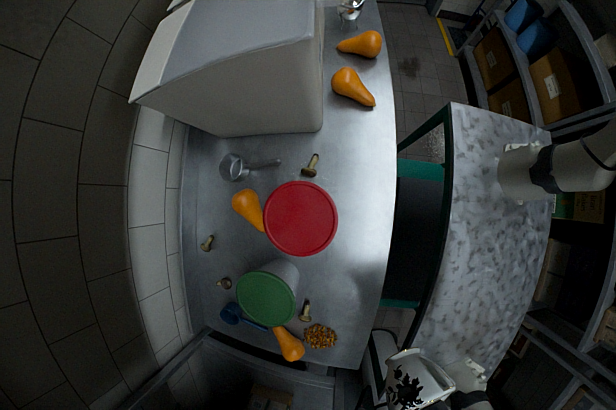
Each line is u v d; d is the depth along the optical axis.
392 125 0.317
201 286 0.444
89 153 0.173
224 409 0.402
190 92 0.186
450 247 0.308
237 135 0.394
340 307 0.339
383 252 0.319
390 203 0.318
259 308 0.273
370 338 0.628
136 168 0.271
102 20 0.116
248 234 0.399
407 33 1.037
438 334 0.298
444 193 0.344
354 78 0.282
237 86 0.184
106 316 0.179
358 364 0.319
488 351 0.238
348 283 0.336
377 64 0.321
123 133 0.231
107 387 0.119
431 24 0.961
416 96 1.052
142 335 0.244
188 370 0.349
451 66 0.946
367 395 0.580
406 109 1.078
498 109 0.671
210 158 0.434
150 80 0.162
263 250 0.388
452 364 0.269
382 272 0.318
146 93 0.168
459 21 0.861
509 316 0.232
